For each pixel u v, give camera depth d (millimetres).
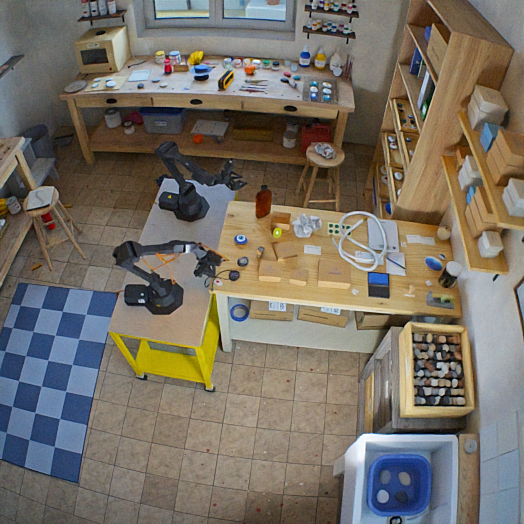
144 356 2371
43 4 2838
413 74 2356
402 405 1689
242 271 2055
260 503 2076
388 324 2427
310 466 2218
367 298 1985
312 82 2986
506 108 1474
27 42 3070
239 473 2183
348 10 2734
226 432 2332
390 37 2968
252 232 2203
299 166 3716
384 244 2150
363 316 2378
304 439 2319
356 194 3534
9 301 2775
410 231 2250
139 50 3310
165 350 2385
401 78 2542
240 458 2239
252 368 2588
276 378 2552
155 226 2298
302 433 2342
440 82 1656
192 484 2127
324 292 1999
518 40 1369
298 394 2493
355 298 1983
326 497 2103
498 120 1535
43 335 2627
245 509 2052
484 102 1485
